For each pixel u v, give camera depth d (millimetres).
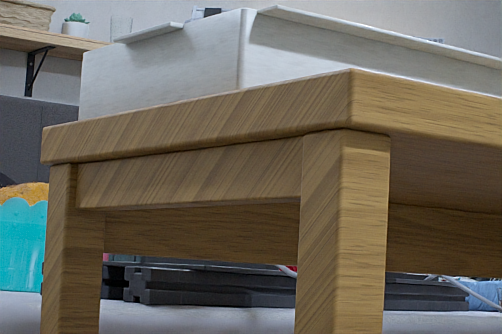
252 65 825
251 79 824
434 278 1763
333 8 4146
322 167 694
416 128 700
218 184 801
